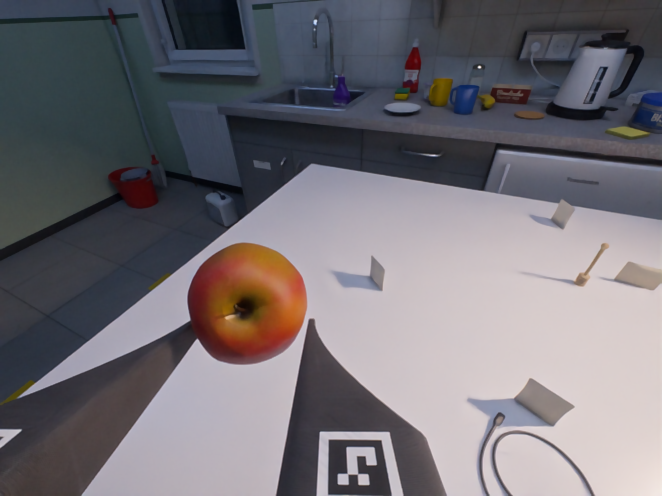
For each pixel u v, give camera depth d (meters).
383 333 0.561
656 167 0.878
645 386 0.464
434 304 0.610
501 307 0.597
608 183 0.945
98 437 0.093
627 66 1.184
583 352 0.513
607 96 1.020
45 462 0.076
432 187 1.007
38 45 1.943
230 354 0.132
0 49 1.799
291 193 1.016
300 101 1.765
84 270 1.919
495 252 0.729
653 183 0.896
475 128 1.026
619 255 0.702
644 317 0.564
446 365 0.505
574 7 1.157
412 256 0.731
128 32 2.192
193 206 2.518
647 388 0.461
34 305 1.695
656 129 0.910
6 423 0.082
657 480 0.374
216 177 2.544
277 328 0.134
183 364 0.528
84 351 0.558
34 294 1.766
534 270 0.675
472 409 0.448
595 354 0.509
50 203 2.210
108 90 2.366
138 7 2.032
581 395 0.458
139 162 2.733
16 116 1.933
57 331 1.543
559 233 0.778
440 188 0.999
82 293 1.757
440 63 1.452
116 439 0.101
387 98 1.429
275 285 0.135
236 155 1.651
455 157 1.143
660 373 0.479
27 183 2.065
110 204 2.592
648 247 0.720
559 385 0.471
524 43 1.248
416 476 0.065
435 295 0.629
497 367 0.499
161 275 1.850
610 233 0.769
